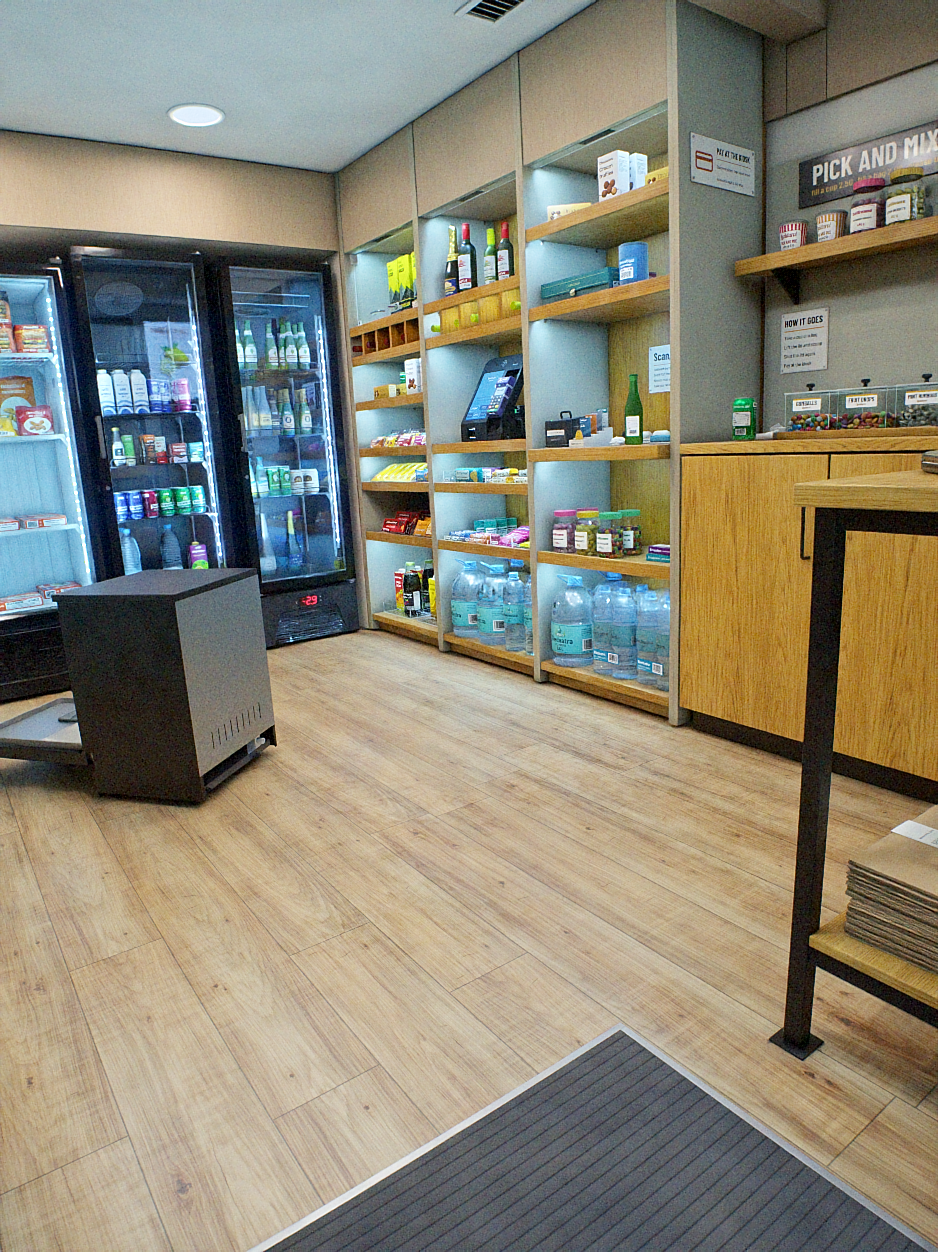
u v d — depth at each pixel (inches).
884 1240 34.52
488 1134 42.05
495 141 107.69
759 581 85.56
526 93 101.22
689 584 93.51
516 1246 35.68
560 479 117.04
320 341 150.97
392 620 156.02
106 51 93.80
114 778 86.61
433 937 60.23
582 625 114.46
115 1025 51.95
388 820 79.87
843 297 88.17
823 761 42.29
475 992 53.79
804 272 91.34
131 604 80.41
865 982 42.27
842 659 79.17
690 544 92.32
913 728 74.33
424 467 145.53
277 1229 37.20
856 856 44.17
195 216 131.21
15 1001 54.60
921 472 44.22
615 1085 44.88
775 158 92.24
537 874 68.33
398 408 158.43
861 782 81.98
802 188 89.23
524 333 109.98
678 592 96.04
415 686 124.28
